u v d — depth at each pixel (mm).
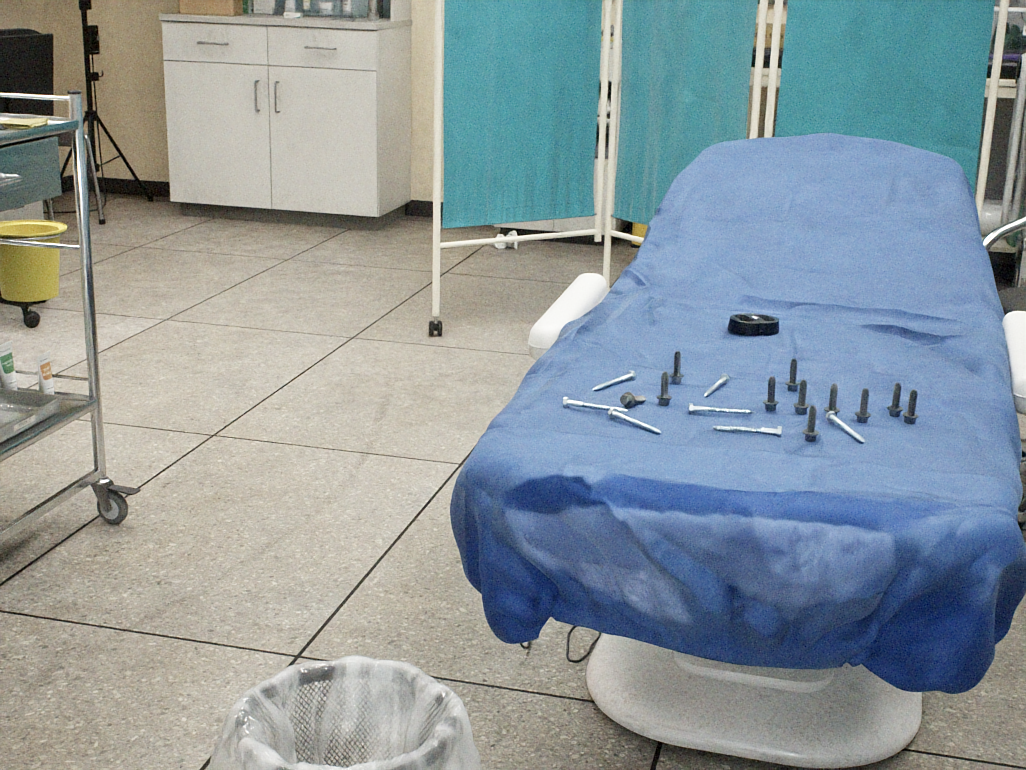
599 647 2401
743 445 1704
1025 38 5209
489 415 3739
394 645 2489
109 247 5647
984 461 1684
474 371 4127
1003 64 5106
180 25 6034
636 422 1760
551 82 4447
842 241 2600
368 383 3983
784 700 2222
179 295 4913
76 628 2517
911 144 4013
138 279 5127
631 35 4453
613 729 2240
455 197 4378
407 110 6315
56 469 3268
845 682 2284
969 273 2486
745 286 2463
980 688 2402
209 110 6113
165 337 4386
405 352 4300
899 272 2480
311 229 6128
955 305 2372
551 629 2565
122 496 2952
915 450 1695
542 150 4503
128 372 4019
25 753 2127
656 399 1877
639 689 2248
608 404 1849
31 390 2946
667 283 2482
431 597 2678
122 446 3429
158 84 6649
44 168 2621
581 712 2287
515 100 4404
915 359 2097
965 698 2368
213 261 5454
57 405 2819
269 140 6085
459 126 4321
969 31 3881
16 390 2858
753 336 2201
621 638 2415
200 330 4477
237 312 4709
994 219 5440
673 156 4392
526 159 4485
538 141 4490
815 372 2030
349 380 4006
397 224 6297
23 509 3034
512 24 4323
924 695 2373
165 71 6111
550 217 4584
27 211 5386
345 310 4777
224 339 4383
